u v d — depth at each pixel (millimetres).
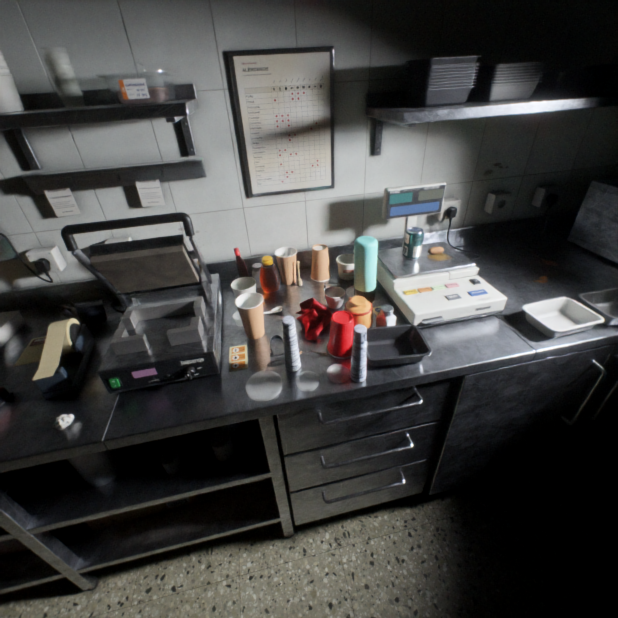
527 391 1057
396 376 895
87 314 1107
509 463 1323
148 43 948
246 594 1197
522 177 1445
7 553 1153
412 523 1361
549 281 1251
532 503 1402
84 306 1113
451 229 1494
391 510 1405
